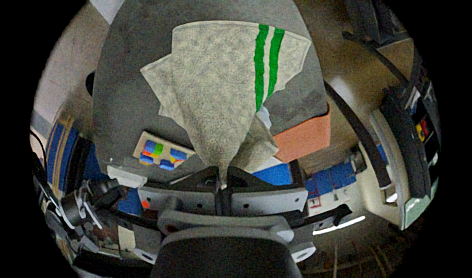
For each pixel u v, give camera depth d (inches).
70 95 20.57
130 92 6.93
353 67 33.22
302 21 4.14
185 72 5.57
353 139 101.61
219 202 102.71
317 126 13.52
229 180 4.44
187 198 2.18
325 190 195.74
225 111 5.88
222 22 4.35
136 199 75.00
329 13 16.67
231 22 4.40
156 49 4.98
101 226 3.08
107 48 3.35
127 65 5.10
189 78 5.51
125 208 64.03
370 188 94.25
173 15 3.54
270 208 2.39
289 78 7.24
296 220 2.18
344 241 125.66
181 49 4.88
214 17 4.14
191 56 5.31
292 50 5.82
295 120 12.35
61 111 21.46
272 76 6.70
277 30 4.78
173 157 13.90
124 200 63.74
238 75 6.43
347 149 126.49
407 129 23.24
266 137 7.32
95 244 2.61
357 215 131.87
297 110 11.00
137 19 2.90
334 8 14.07
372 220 103.34
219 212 98.26
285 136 14.91
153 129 11.12
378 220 92.71
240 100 6.88
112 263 27.77
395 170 36.92
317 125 13.32
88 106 32.78
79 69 15.69
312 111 11.20
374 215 104.54
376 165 14.12
